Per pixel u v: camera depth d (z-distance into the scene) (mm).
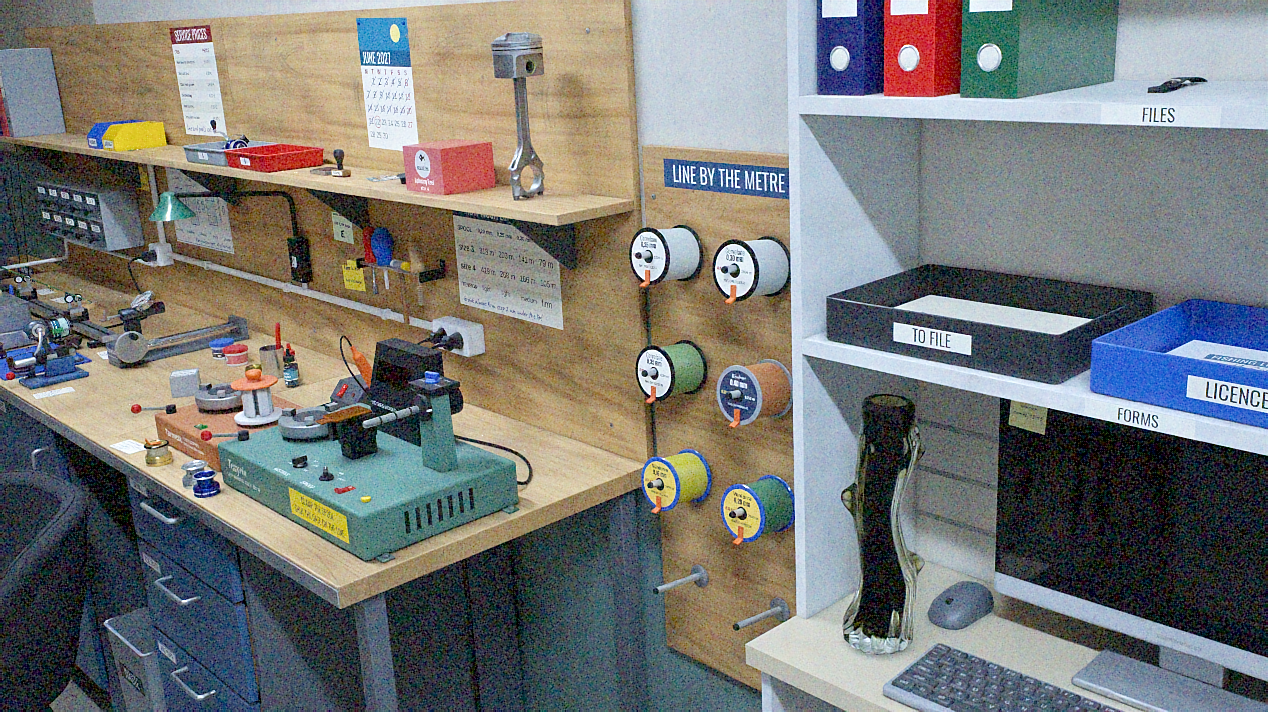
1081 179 1583
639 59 2160
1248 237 1447
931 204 1758
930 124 1729
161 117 3702
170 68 3574
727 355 2134
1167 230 1516
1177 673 1552
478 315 2684
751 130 2004
